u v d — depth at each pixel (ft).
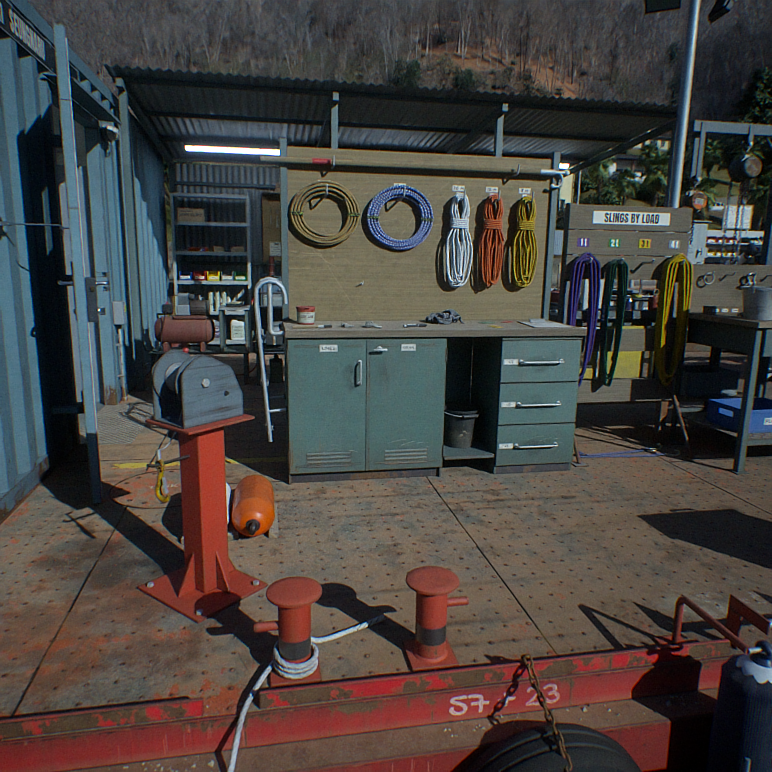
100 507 9.527
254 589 7.175
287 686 5.626
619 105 18.506
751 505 10.043
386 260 11.588
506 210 11.829
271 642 6.261
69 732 5.042
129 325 17.739
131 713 5.116
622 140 21.856
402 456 10.819
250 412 15.475
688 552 8.367
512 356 10.839
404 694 5.546
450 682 5.638
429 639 5.917
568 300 12.023
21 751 4.962
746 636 6.500
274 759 5.217
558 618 6.767
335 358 10.255
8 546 8.211
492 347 11.202
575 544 8.555
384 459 10.767
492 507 9.777
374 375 10.437
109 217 16.093
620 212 12.041
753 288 11.195
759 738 5.231
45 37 11.282
